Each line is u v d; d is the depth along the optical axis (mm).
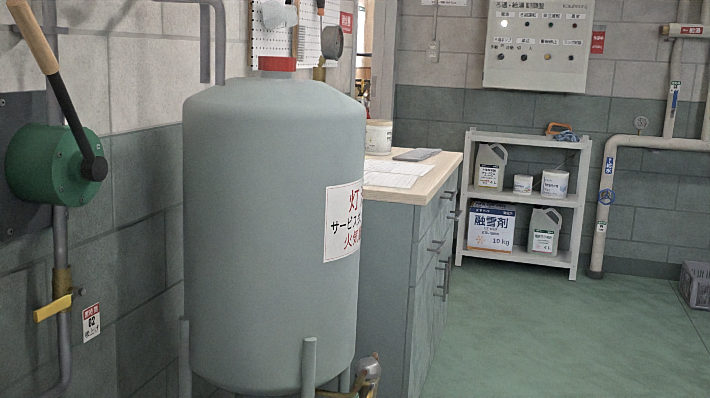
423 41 3918
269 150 1295
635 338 2975
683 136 3644
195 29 1642
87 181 1120
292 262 1352
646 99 3662
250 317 1367
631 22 3610
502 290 3501
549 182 3693
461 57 3877
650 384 2558
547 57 3574
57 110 1106
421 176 2115
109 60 1334
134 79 1417
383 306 1941
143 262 1520
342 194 1388
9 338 1144
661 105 3644
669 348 2889
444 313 2725
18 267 1153
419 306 2021
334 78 2776
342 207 1395
